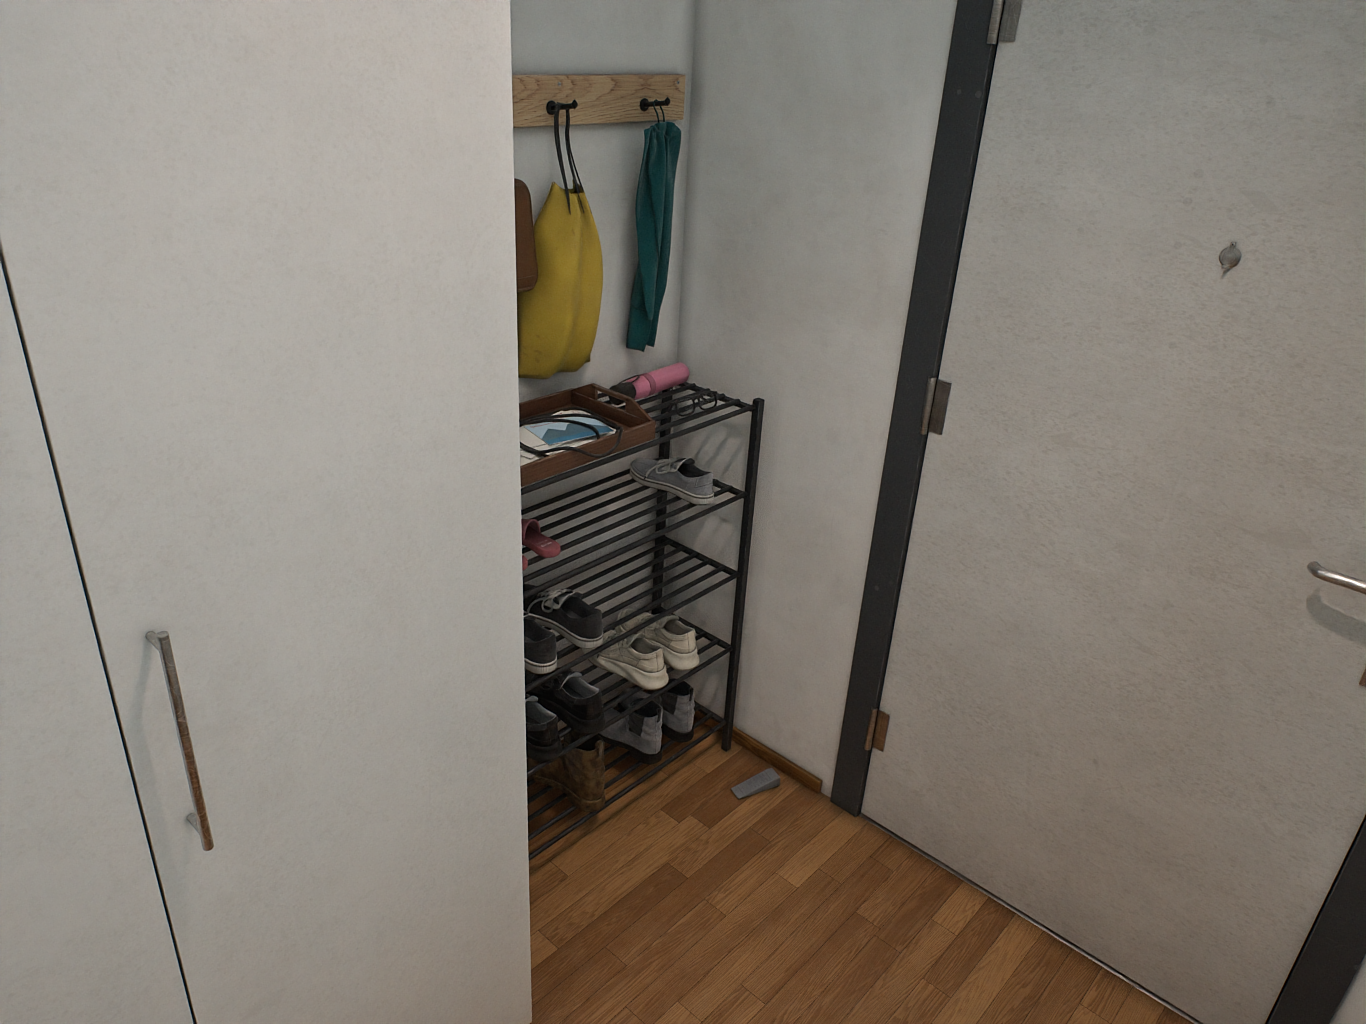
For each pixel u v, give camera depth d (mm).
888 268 1953
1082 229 1680
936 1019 1968
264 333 997
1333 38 1373
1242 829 1801
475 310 1182
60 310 854
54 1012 1083
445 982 1591
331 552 1147
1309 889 1750
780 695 2531
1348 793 1657
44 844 1009
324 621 1173
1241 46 1449
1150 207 1597
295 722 1192
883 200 1917
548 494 2255
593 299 1984
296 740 1202
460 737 1419
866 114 1887
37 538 904
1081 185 1660
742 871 2286
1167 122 1544
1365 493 1510
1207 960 1928
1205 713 1784
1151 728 1864
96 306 874
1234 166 1500
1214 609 1718
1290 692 1672
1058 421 1810
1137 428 1716
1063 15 1601
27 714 951
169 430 960
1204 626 1738
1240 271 1536
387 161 1033
